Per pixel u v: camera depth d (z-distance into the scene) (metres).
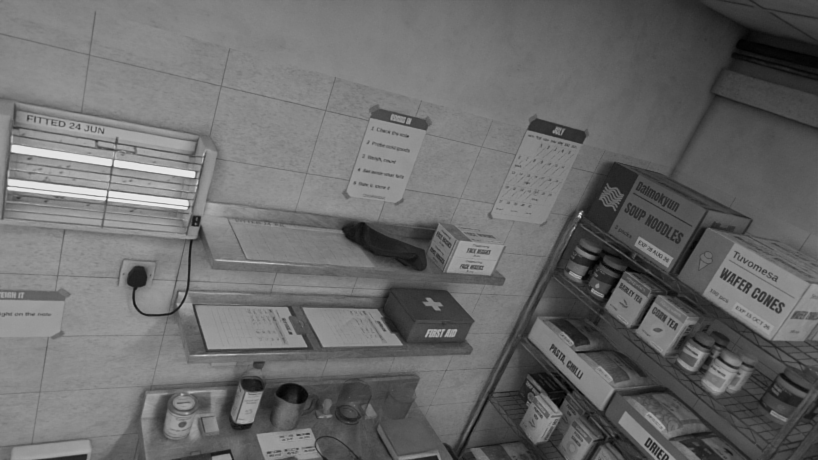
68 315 1.604
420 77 1.742
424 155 1.890
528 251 2.364
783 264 1.757
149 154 1.474
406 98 1.756
